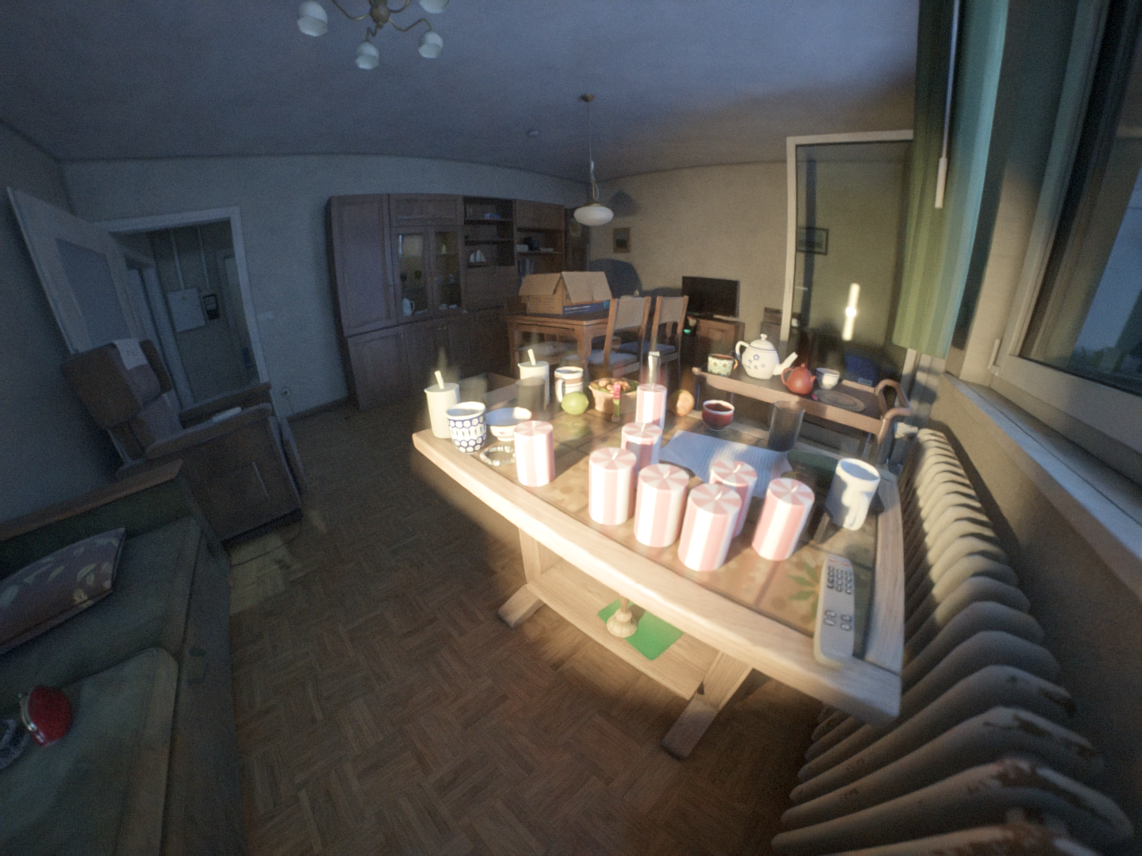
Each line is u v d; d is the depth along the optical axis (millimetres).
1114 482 194
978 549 303
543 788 566
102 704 262
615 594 961
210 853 243
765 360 1030
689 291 3921
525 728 717
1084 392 274
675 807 505
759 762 565
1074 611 176
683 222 3876
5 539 384
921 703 251
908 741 230
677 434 825
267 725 586
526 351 2676
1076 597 179
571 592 975
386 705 732
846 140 1304
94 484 1000
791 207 1742
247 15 670
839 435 1999
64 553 417
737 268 3640
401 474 1929
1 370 575
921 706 251
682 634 807
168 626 453
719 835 433
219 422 1043
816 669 270
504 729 711
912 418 1613
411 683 813
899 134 1086
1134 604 120
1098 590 157
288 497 1345
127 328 1389
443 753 630
